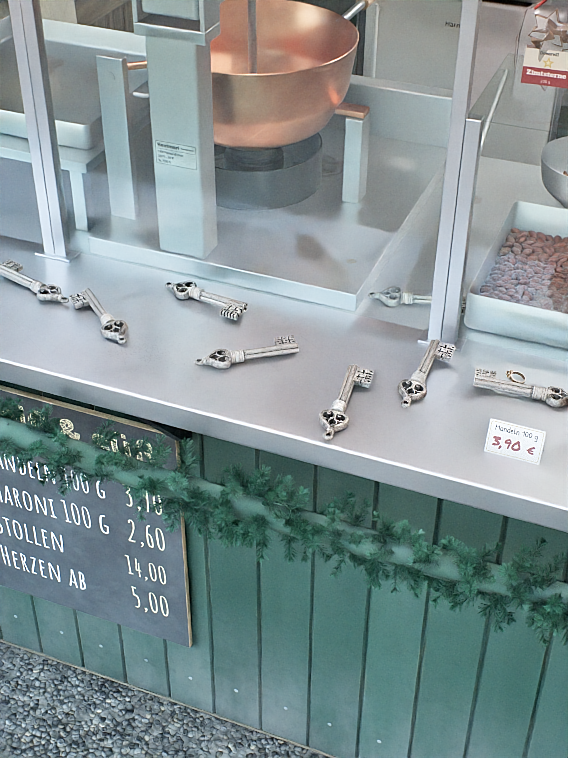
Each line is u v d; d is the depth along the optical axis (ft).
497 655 5.776
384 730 6.502
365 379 5.039
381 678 6.244
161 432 5.708
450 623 5.775
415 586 4.612
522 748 6.118
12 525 6.647
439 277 5.061
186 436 5.637
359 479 5.442
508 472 4.540
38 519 6.516
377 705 6.395
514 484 4.483
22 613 7.266
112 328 5.270
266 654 6.523
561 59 4.509
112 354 5.182
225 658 6.697
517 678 5.817
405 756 6.565
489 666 5.847
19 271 5.764
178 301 5.546
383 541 4.669
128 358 5.158
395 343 5.266
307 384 5.006
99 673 7.318
